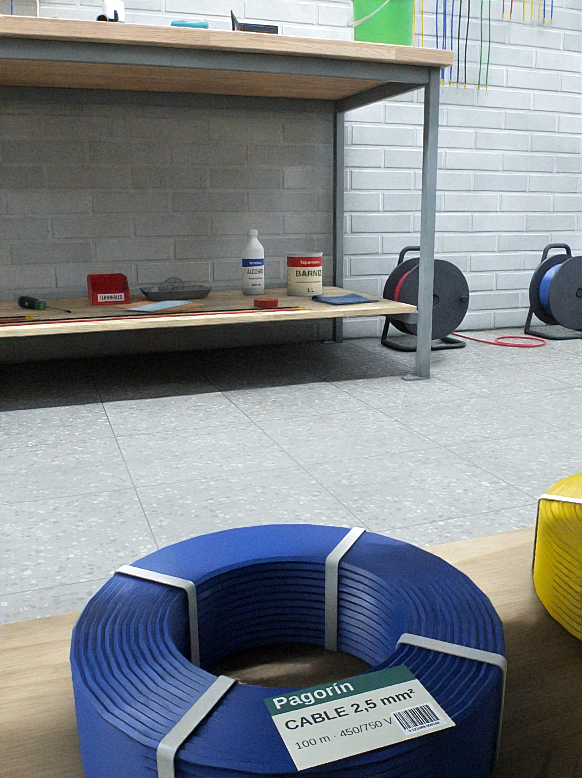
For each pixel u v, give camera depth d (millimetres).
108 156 2162
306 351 2370
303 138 2362
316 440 1445
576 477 570
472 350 2376
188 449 1393
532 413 1629
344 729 289
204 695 311
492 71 2550
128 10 2088
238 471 1274
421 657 339
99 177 2167
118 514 1092
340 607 442
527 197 2719
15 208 2103
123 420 1590
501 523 1054
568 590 462
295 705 304
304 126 2354
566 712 390
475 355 2293
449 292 2382
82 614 377
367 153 2453
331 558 437
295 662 438
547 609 488
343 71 1701
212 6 2169
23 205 2109
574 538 466
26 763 354
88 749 325
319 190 2422
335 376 2007
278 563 443
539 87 2632
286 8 2248
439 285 2362
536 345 2432
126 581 414
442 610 383
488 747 332
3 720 385
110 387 1893
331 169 2420
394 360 2220
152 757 286
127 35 1485
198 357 2281
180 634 398
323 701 307
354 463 1311
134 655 344
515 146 2651
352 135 2419
